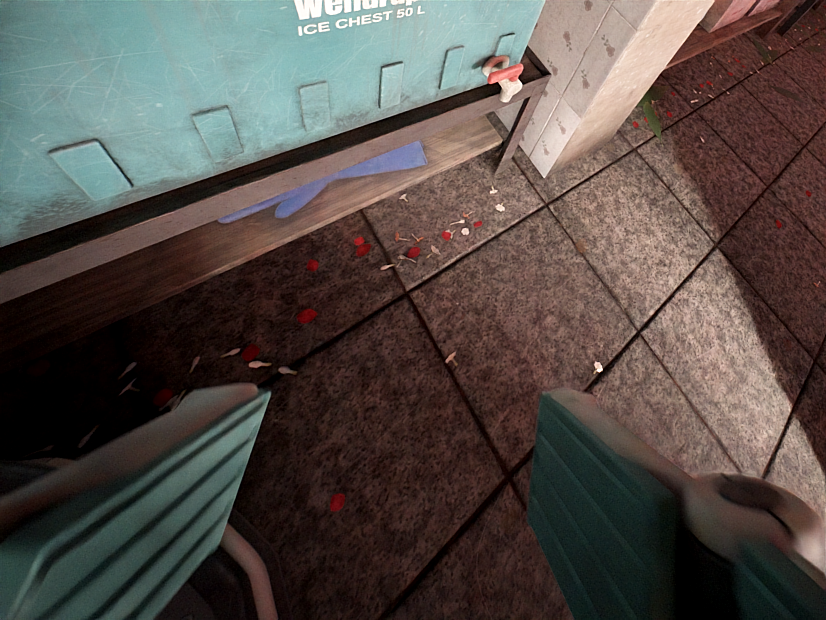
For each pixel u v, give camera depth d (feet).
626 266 2.823
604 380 2.332
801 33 6.447
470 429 1.978
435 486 1.813
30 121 0.904
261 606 1.134
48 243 1.130
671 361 2.540
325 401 1.847
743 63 5.168
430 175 2.489
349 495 1.701
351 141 1.631
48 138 0.953
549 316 2.432
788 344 2.926
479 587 1.681
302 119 1.427
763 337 2.885
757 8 4.982
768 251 3.396
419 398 1.977
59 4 0.787
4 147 0.910
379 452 1.812
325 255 2.194
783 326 3.005
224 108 1.179
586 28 2.237
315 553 1.578
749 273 3.183
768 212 3.681
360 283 2.175
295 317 1.988
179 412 0.231
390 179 2.347
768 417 2.553
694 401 2.447
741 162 3.967
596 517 0.218
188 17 0.948
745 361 2.724
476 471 1.893
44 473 0.984
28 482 0.966
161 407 1.653
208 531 0.236
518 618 1.669
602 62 2.231
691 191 3.484
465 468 1.886
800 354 2.913
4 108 0.856
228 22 1.015
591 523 0.221
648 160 3.518
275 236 1.969
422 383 2.016
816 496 2.377
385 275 2.242
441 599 1.624
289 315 1.985
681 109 4.121
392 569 1.624
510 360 2.218
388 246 2.337
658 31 2.205
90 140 1.012
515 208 2.776
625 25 2.044
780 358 2.834
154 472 0.172
